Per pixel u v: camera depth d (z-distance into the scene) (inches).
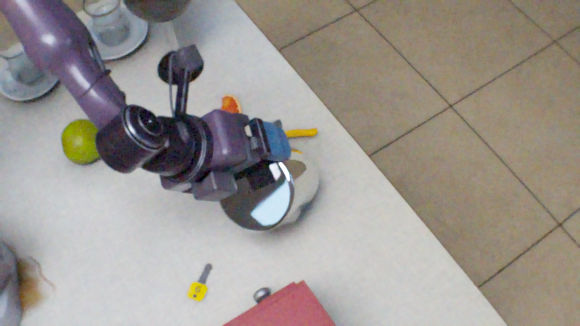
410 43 75.54
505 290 59.30
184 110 24.80
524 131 68.47
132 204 32.90
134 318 29.71
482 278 60.08
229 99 35.96
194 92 36.47
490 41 75.31
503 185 65.17
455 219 63.46
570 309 57.84
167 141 22.49
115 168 21.83
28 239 32.08
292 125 34.99
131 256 31.39
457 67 73.40
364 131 69.36
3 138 35.51
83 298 30.31
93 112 21.52
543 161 66.41
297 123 35.04
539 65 73.17
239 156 24.34
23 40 20.80
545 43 74.93
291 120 35.16
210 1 40.22
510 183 65.25
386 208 32.15
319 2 79.64
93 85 21.31
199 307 29.90
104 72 22.27
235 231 31.87
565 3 78.42
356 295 29.88
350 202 32.42
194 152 23.79
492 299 58.93
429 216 63.78
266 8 79.49
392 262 30.64
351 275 30.41
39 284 30.75
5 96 37.13
